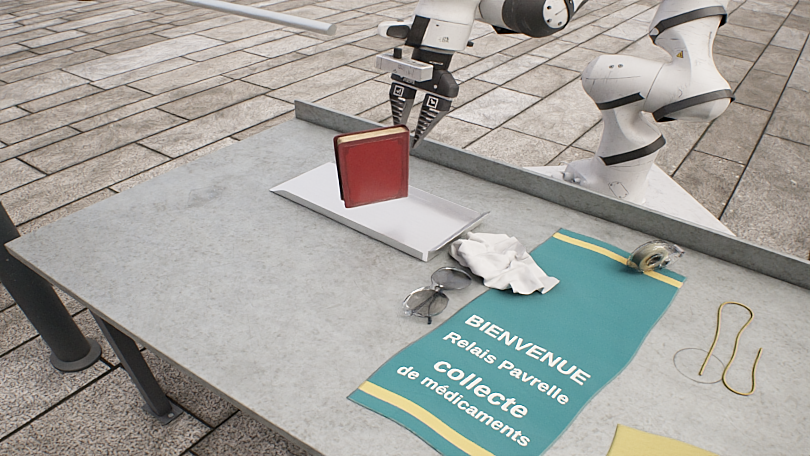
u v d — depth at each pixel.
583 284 0.929
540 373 0.769
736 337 0.838
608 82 0.998
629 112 1.022
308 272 0.927
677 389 0.752
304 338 0.807
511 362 0.784
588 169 1.169
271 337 0.805
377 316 0.850
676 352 0.810
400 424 0.692
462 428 0.691
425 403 0.721
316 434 0.676
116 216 1.032
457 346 0.805
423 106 0.885
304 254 0.965
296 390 0.730
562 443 0.678
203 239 0.987
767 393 0.748
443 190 1.154
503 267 0.929
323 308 0.859
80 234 0.982
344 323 0.835
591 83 1.019
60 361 1.564
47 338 1.471
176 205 1.070
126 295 0.861
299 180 1.161
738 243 0.964
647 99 0.981
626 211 1.054
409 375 0.758
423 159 1.261
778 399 0.740
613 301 0.897
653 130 1.059
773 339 0.836
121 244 0.964
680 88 0.946
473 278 0.932
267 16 0.488
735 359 0.801
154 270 0.912
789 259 0.927
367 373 0.759
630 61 0.986
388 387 0.740
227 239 0.990
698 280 0.949
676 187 1.303
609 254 0.999
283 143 1.295
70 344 1.515
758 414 0.718
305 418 0.694
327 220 1.050
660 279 0.946
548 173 1.329
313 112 1.365
